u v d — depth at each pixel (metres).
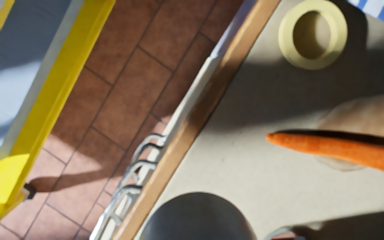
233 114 0.488
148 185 0.500
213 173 0.497
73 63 1.157
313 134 0.491
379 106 0.486
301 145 0.473
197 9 1.352
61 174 1.424
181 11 1.353
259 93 0.485
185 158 0.495
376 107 0.486
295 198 0.501
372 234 0.506
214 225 0.160
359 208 0.502
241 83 0.484
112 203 0.619
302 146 0.473
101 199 1.432
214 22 1.357
